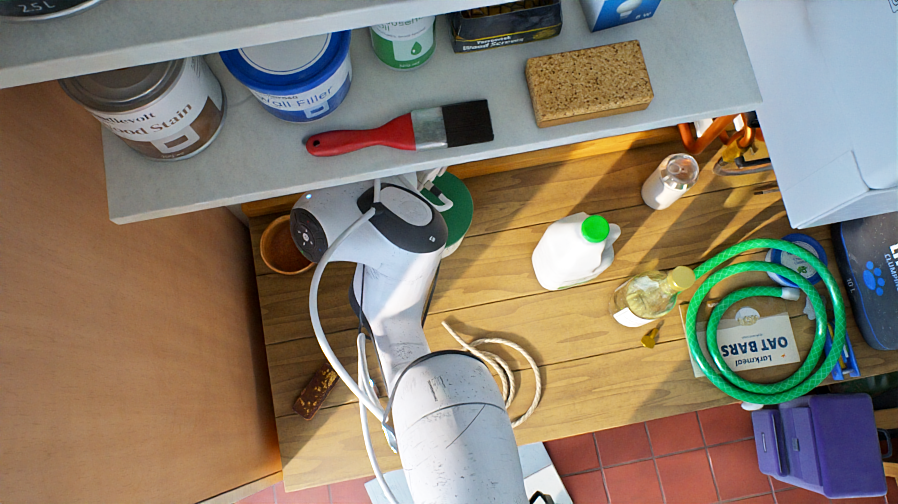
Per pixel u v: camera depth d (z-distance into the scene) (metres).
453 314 1.296
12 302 0.564
